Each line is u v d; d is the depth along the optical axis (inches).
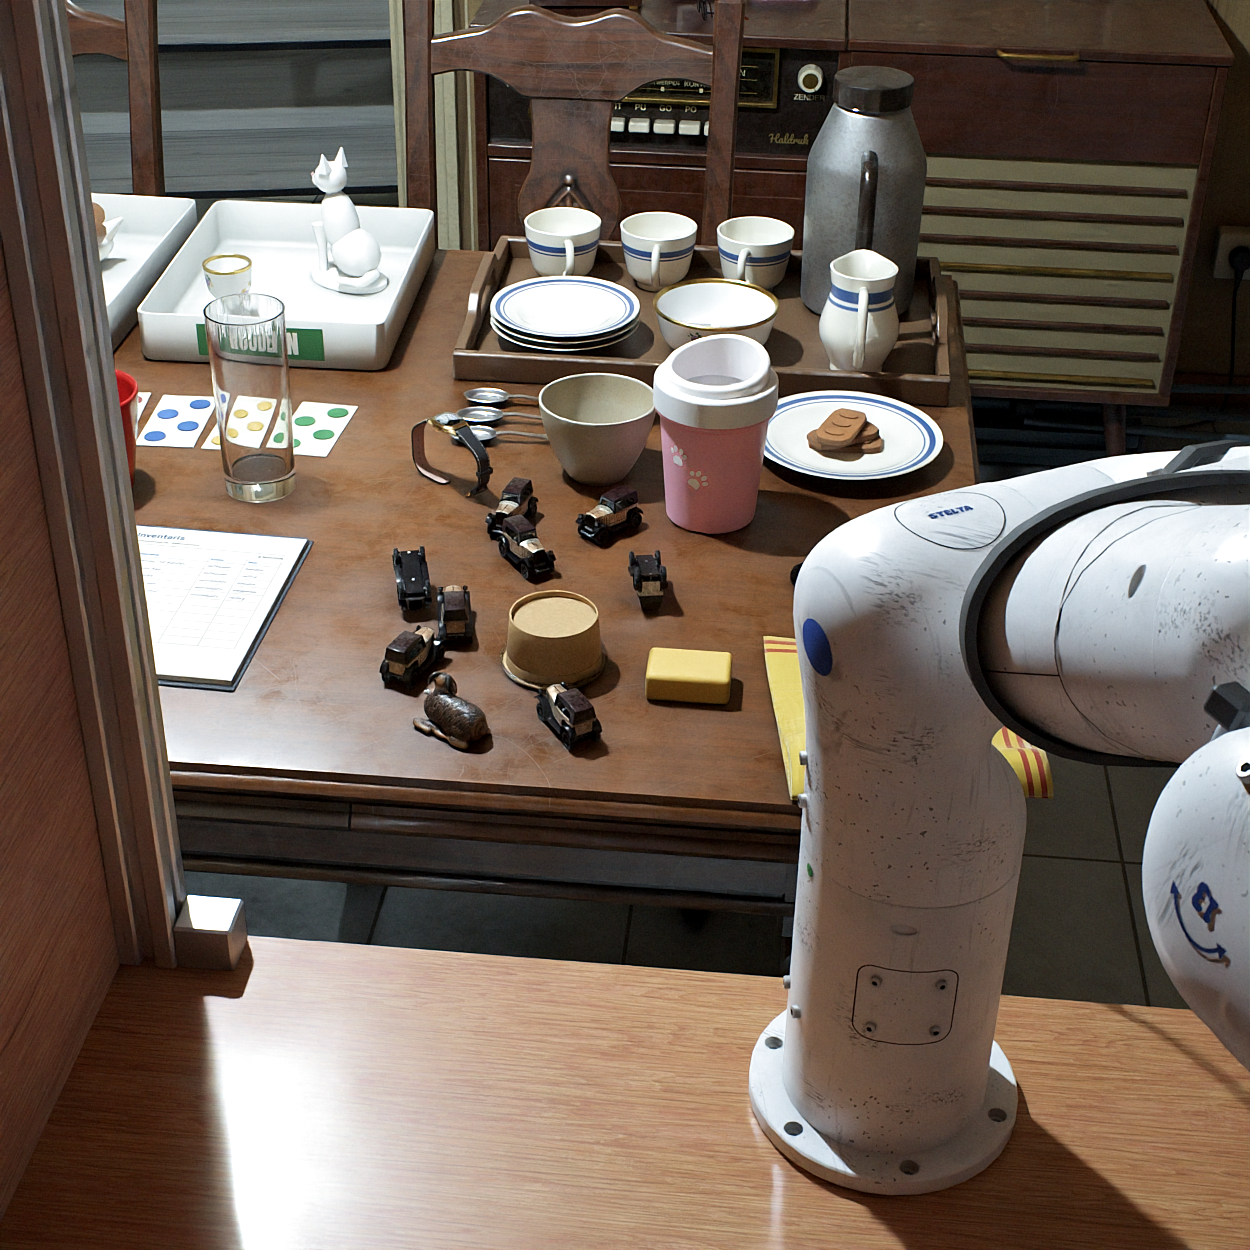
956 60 112.84
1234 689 20.41
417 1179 34.92
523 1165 35.23
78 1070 37.04
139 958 39.36
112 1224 33.99
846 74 73.86
